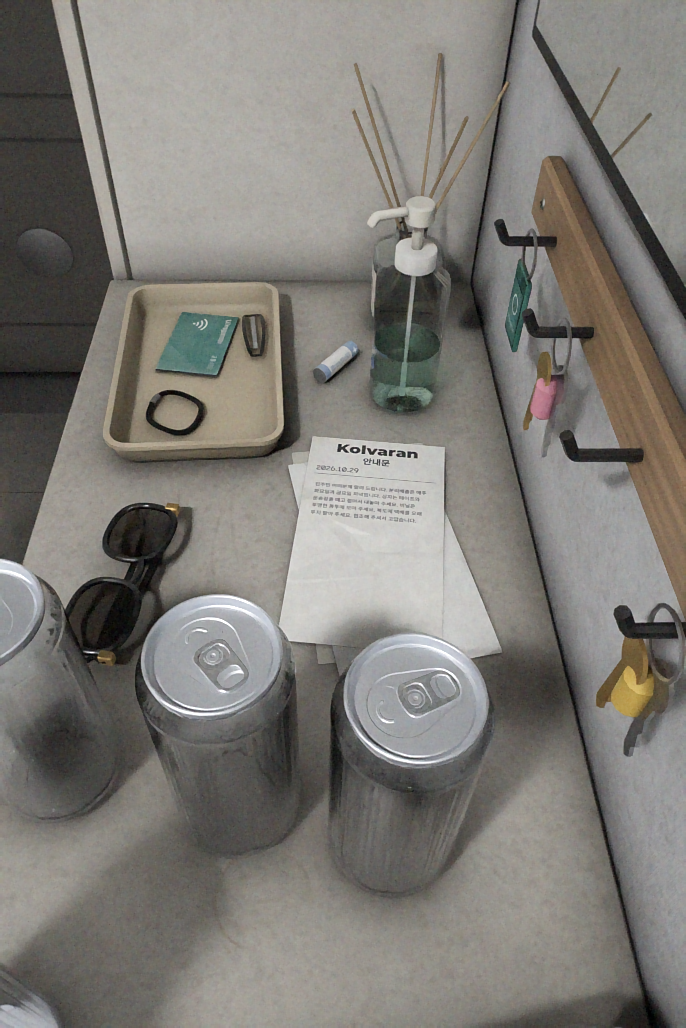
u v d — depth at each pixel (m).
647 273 0.371
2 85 1.530
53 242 1.774
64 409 1.977
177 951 0.379
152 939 0.383
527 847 0.416
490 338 0.704
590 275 0.403
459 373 0.682
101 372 0.671
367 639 0.497
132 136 0.667
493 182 0.689
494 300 0.687
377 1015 0.364
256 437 0.619
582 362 0.462
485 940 0.386
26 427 1.934
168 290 0.718
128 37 0.610
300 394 0.658
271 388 0.655
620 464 0.405
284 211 0.721
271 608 0.514
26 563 0.534
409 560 0.539
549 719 0.465
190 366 0.671
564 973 0.377
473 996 0.370
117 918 0.389
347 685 0.303
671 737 0.348
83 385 0.659
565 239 0.443
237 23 0.605
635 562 0.387
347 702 0.298
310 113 0.657
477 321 0.734
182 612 0.328
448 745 0.292
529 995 0.371
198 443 0.580
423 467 0.600
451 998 0.369
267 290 0.722
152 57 0.621
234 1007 0.365
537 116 0.553
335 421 0.637
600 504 0.434
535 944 0.385
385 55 0.625
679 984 0.342
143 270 0.762
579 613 0.469
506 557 0.547
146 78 0.633
